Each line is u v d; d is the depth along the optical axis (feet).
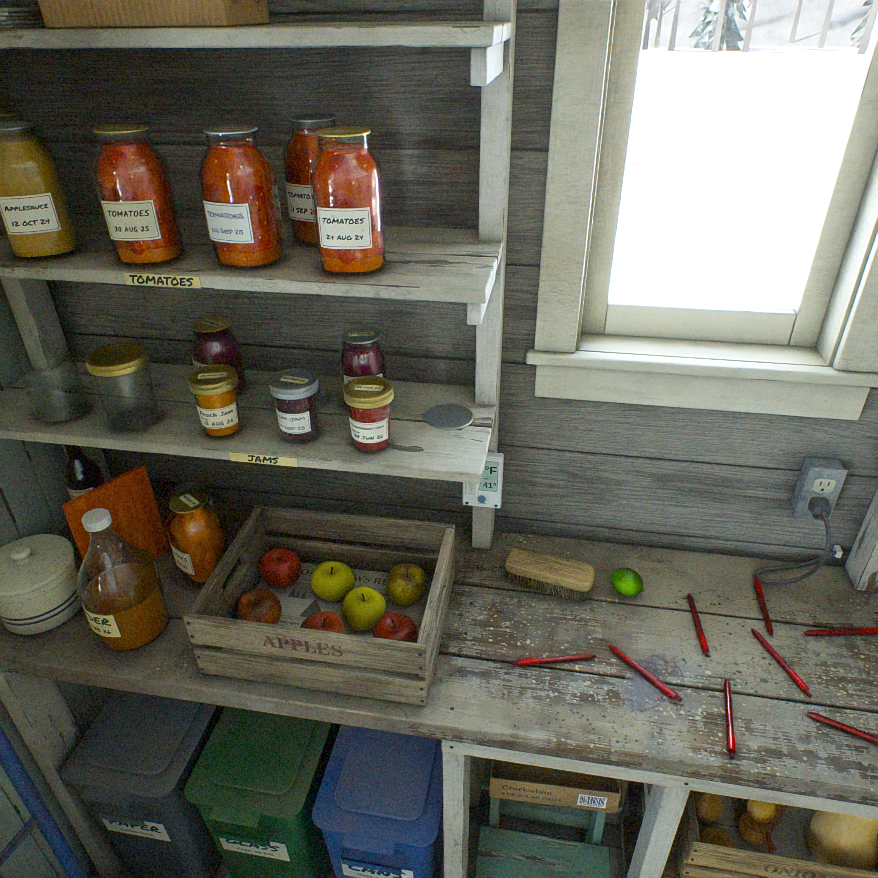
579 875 4.770
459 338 3.965
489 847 4.935
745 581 4.127
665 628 3.823
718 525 4.345
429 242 3.316
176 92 3.503
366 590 3.791
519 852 4.904
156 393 3.964
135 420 3.705
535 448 4.285
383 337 4.048
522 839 4.980
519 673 3.576
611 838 5.643
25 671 3.718
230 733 4.769
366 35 2.338
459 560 4.310
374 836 4.188
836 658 3.636
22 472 4.370
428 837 4.180
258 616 3.654
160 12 2.493
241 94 3.452
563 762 3.451
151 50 3.416
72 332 4.456
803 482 3.959
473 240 3.337
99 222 3.695
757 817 4.136
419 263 3.046
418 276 2.899
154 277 2.982
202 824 5.051
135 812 4.554
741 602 3.983
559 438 4.207
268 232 2.966
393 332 4.019
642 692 3.467
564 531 4.589
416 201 3.590
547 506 4.504
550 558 4.093
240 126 2.857
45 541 3.941
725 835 4.110
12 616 3.722
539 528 4.613
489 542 4.350
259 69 3.375
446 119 3.352
